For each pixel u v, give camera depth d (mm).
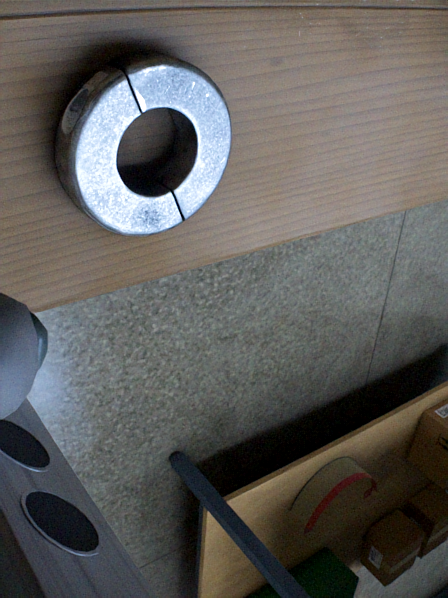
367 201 301
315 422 2166
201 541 1764
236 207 255
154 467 1774
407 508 2529
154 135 217
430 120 300
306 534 2104
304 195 274
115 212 204
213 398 1776
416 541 2378
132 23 192
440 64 284
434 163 318
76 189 193
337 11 235
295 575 2148
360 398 2270
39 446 521
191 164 214
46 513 432
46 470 490
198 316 1584
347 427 2321
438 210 1984
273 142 249
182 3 198
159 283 1458
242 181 250
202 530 1735
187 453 1831
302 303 1802
